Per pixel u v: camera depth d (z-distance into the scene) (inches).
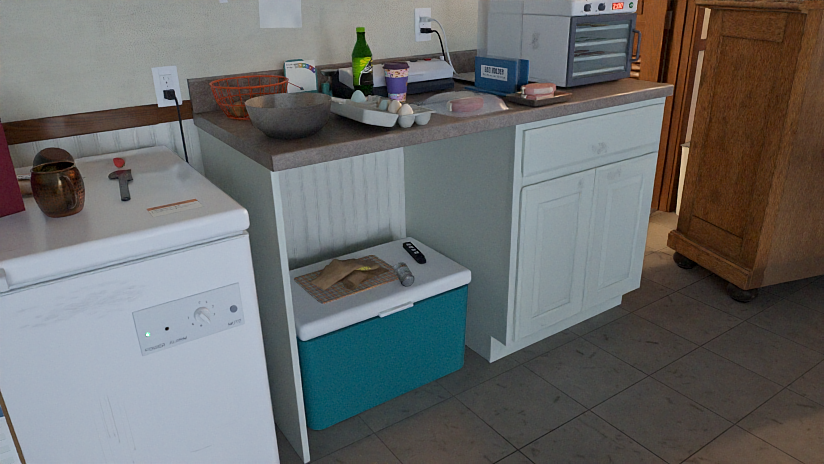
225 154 65.27
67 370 43.77
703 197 103.09
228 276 48.67
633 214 86.93
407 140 60.43
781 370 81.61
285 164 53.82
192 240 45.90
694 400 76.36
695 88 128.92
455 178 81.76
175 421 50.00
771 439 69.55
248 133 61.15
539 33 81.85
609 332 91.49
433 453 68.96
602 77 83.30
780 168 88.44
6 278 38.63
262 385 53.78
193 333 48.31
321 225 87.14
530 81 85.41
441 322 78.15
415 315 75.08
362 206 90.12
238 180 63.51
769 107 88.05
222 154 66.22
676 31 124.86
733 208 97.11
